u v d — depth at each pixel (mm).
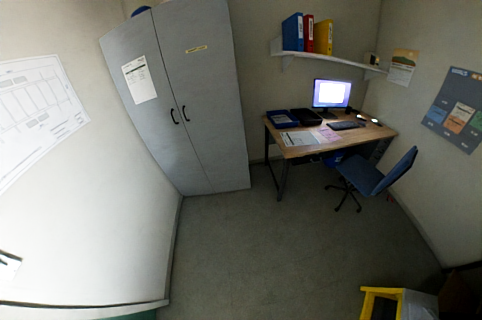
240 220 1183
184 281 713
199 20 431
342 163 999
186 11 382
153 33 419
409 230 554
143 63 517
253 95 1188
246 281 719
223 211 1283
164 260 767
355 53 848
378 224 776
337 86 982
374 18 513
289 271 734
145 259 584
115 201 525
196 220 1214
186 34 471
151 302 410
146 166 911
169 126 835
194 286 685
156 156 995
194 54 558
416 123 577
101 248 323
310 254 805
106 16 300
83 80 316
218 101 774
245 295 626
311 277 650
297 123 1050
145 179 869
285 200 1292
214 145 1000
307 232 971
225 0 371
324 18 651
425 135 496
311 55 717
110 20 344
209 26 463
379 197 991
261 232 1057
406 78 550
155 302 437
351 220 926
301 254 826
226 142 995
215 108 803
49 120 173
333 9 571
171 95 694
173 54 532
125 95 610
